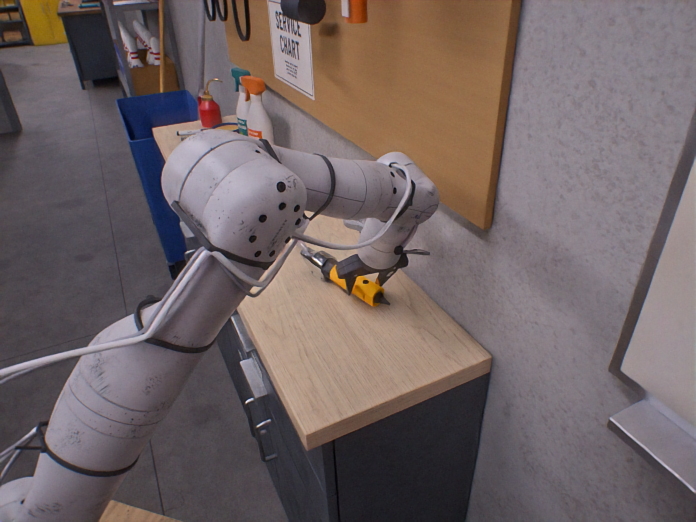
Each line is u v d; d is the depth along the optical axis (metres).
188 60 2.825
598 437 0.670
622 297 0.576
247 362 1.195
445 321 0.916
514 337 0.781
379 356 0.843
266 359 0.845
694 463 0.491
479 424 0.927
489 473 0.961
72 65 7.595
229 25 1.760
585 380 0.665
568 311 0.661
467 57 0.683
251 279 0.411
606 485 0.679
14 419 1.863
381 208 0.594
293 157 0.502
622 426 0.531
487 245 0.782
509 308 0.773
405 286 1.011
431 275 0.966
